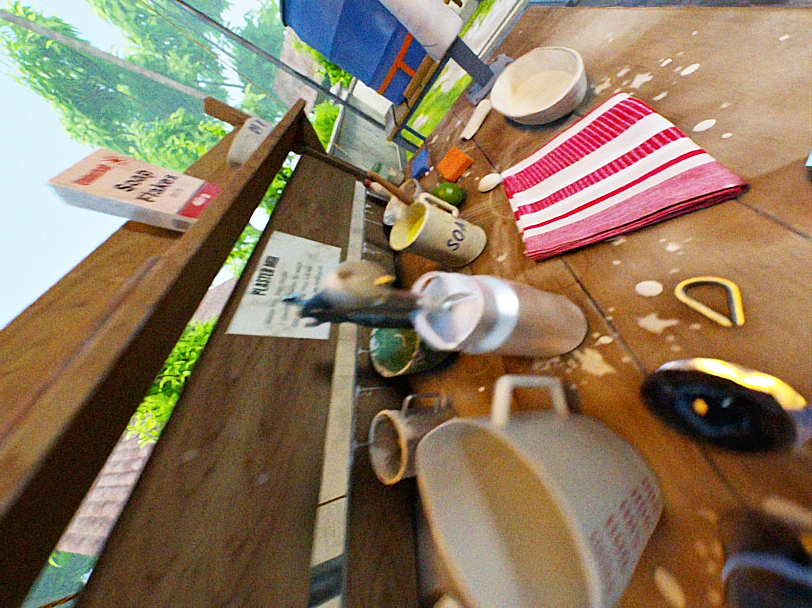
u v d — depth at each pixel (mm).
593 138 277
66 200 296
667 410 117
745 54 202
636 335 202
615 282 226
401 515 323
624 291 218
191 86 10752
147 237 360
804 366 138
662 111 239
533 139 375
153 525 218
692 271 187
